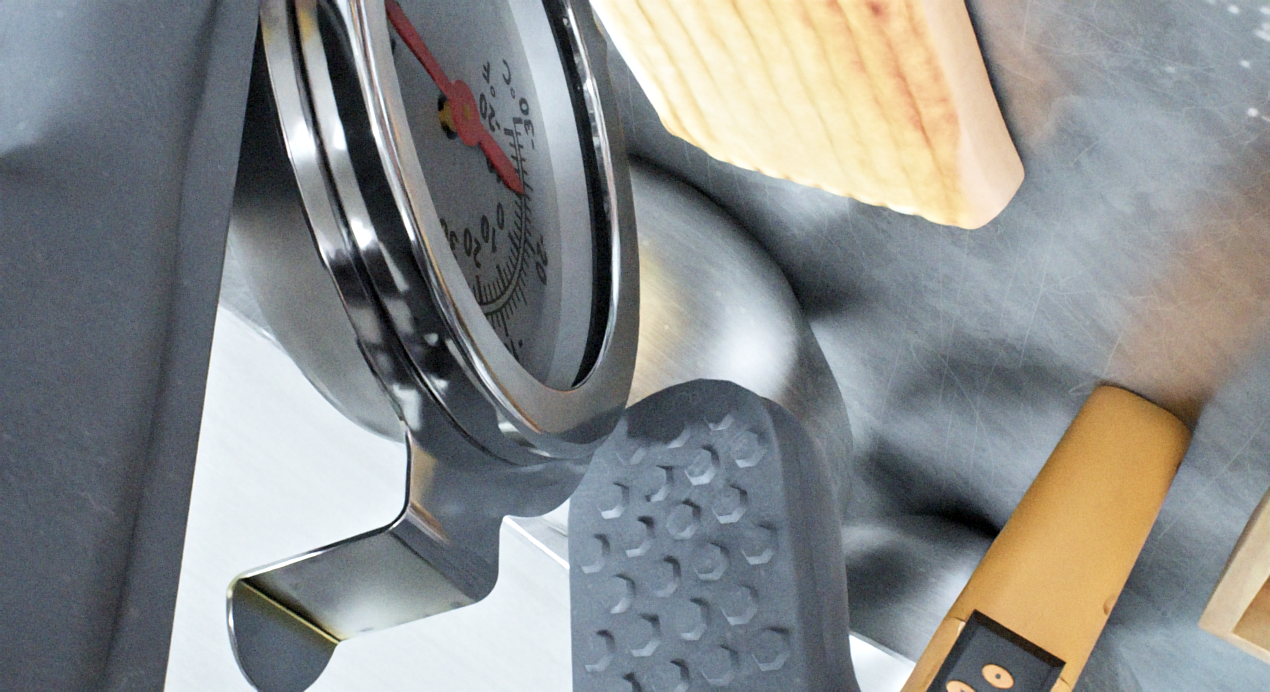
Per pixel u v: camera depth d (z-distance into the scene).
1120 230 0.403
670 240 0.476
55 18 0.067
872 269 0.508
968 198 0.390
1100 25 0.338
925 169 0.388
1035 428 0.542
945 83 0.359
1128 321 0.441
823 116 0.393
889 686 0.765
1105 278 0.428
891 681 0.765
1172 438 0.469
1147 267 0.411
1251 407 0.442
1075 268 0.433
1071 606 0.456
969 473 0.616
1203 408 0.459
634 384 0.450
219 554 0.693
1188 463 0.496
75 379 0.057
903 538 0.629
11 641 0.051
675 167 0.529
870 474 0.687
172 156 0.068
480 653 0.748
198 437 0.063
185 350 0.064
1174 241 0.393
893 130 0.381
